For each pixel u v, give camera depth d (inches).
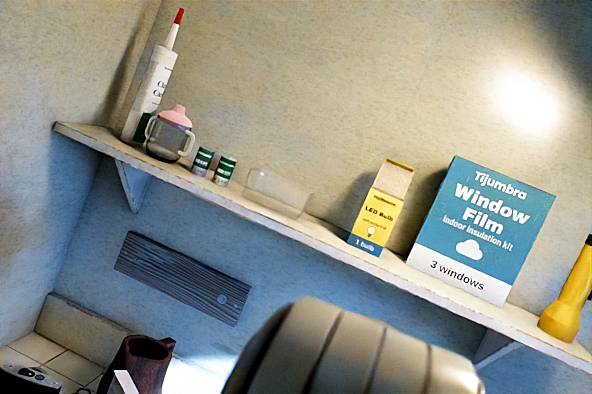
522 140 40.94
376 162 42.99
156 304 47.08
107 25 39.66
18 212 39.07
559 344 34.19
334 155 43.56
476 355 41.87
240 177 45.07
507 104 40.98
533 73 40.53
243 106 44.67
